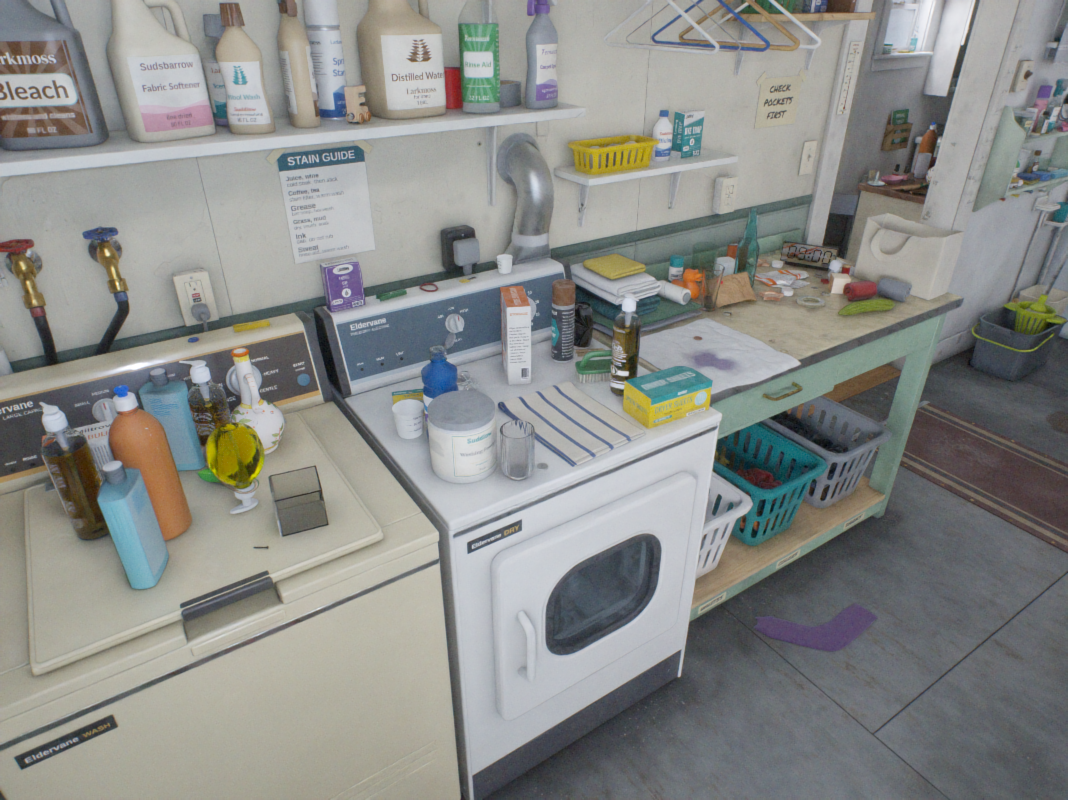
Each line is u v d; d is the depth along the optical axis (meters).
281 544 1.164
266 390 1.536
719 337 1.943
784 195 2.534
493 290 1.801
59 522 1.212
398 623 1.264
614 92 1.949
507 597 1.373
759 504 2.366
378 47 1.402
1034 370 3.700
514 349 1.635
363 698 1.295
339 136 1.353
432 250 1.841
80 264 1.416
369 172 1.663
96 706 0.993
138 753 1.069
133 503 1.022
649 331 1.984
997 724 1.913
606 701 1.837
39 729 0.960
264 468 1.350
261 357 1.524
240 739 1.171
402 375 1.695
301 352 1.567
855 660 2.097
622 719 1.925
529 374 1.674
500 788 1.758
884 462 2.568
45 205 1.344
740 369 1.780
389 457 1.443
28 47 1.109
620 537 1.500
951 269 2.189
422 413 1.468
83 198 1.372
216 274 1.568
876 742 1.866
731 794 1.745
